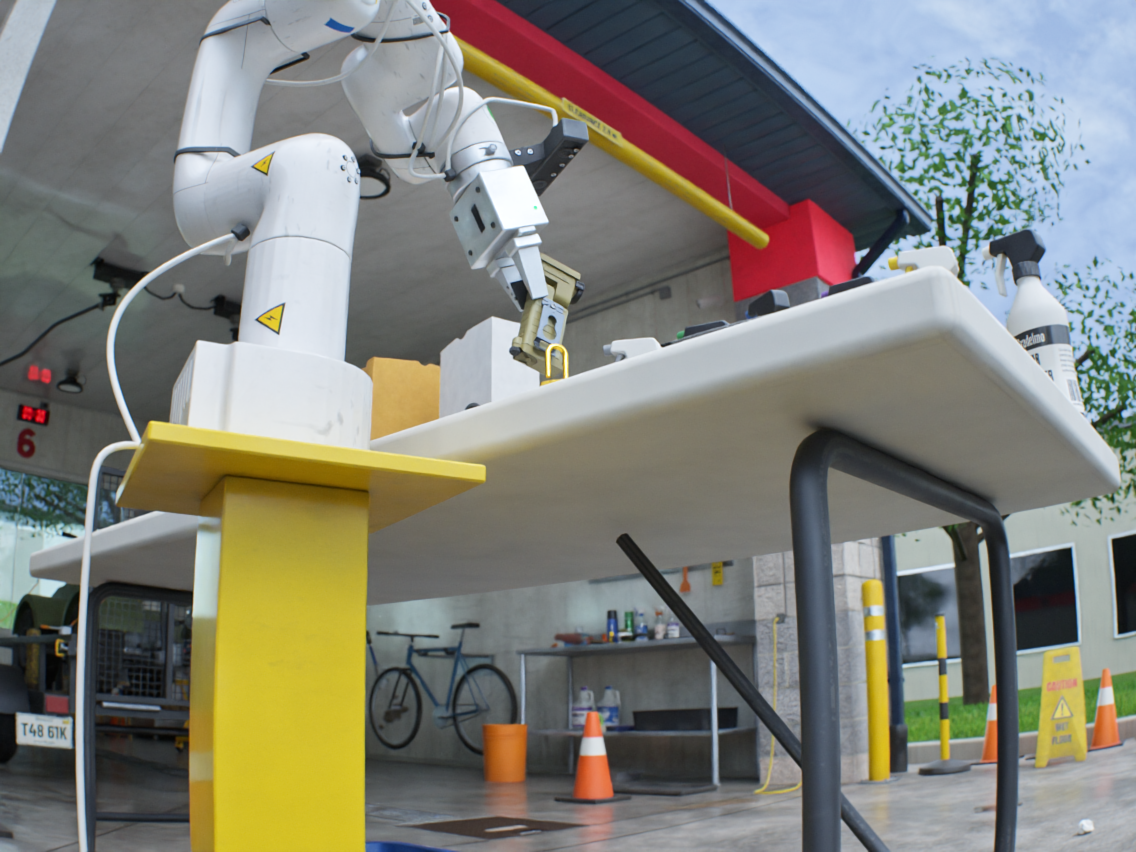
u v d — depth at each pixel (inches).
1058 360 34.46
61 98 178.22
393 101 35.93
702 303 250.80
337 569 24.09
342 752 22.87
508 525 37.61
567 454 27.17
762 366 21.40
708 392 22.46
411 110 194.95
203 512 25.60
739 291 231.55
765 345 21.42
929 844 99.36
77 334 307.71
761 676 206.08
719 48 166.65
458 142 37.42
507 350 49.18
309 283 26.12
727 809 156.20
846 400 22.56
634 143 193.71
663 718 218.11
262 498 23.55
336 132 201.75
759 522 37.90
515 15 158.51
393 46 34.23
